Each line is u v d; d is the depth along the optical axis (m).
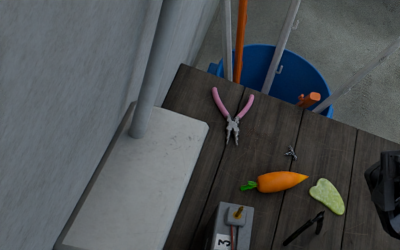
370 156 1.402
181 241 1.069
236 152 1.231
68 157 0.455
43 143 0.361
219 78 1.325
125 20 0.460
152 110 0.694
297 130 1.342
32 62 0.279
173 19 0.530
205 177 1.164
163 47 0.555
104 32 0.403
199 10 1.267
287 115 1.354
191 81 1.284
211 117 1.253
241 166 1.216
